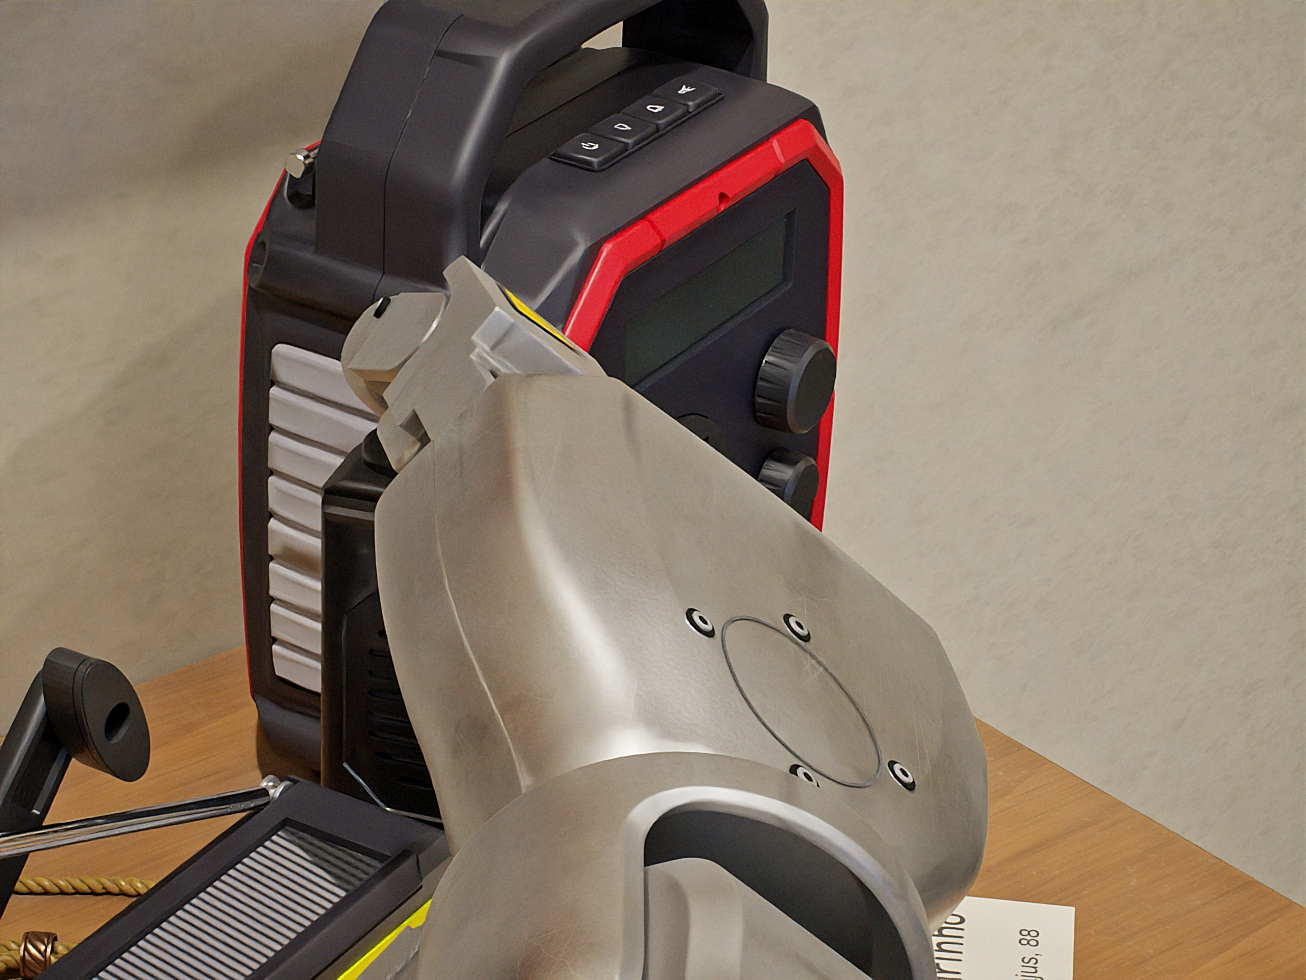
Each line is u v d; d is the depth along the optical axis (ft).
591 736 1.423
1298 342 3.859
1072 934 2.665
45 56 2.648
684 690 1.443
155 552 2.900
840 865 1.427
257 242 2.573
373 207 2.478
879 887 1.386
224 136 2.786
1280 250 3.773
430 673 1.497
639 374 2.576
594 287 2.477
